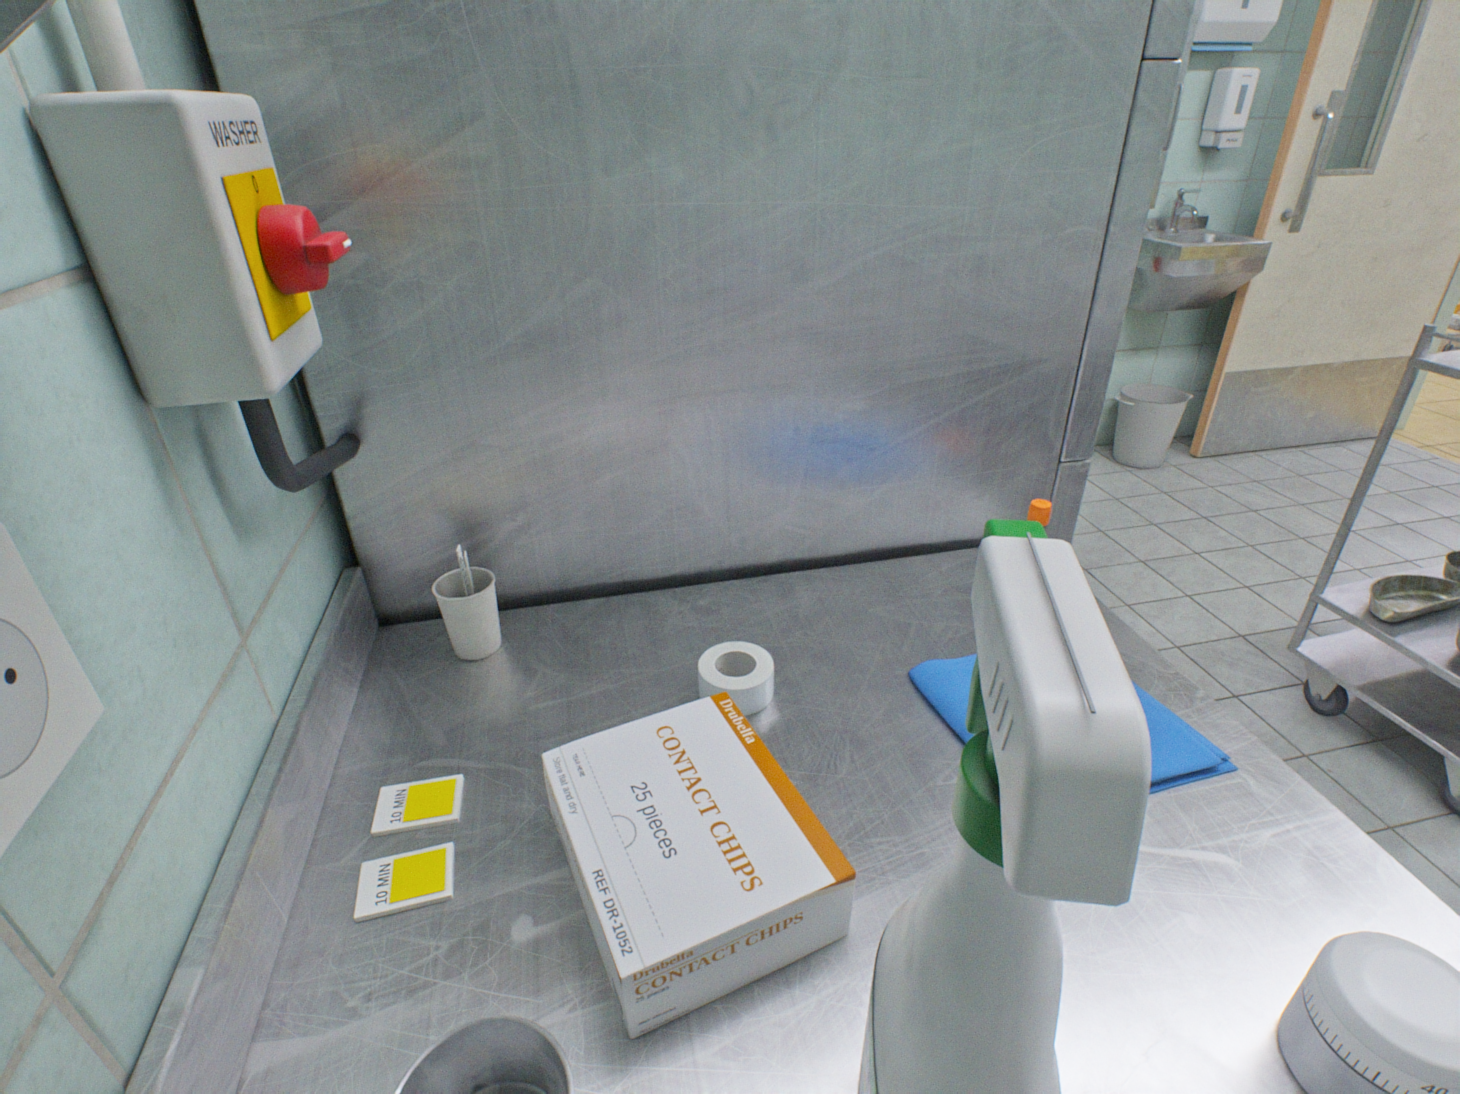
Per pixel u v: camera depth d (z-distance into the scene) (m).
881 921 0.397
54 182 0.308
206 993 0.318
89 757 0.289
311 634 0.529
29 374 0.281
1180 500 2.761
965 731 0.505
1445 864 1.426
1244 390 2.959
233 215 0.335
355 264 0.515
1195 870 0.418
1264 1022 0.348
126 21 0.377
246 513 0.451
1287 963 0.371
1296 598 2.204
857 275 0.590
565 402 0.591
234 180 0.338
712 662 0.547
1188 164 2.702
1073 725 0.149
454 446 0.589
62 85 0.320
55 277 0.305
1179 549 2.460
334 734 0.504
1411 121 2.560
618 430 0.611
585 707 0.546
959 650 0.593
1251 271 2.601
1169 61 0.568
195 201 0.318
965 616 0.632
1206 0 2.326
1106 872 0.151
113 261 0.322
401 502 0.602
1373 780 1.609
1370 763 1.651
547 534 0.642
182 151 0.309
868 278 0.593
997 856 0.186
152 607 0.343
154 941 0.313
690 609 0.650
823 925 0.374
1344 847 0.428
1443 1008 0.291
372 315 0.532
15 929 0.245
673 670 0.580
